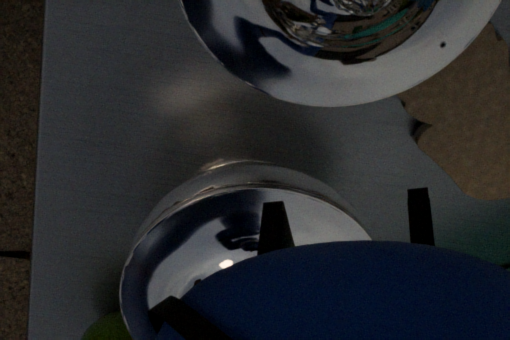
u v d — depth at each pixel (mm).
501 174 384
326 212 323
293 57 281
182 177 390
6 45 1400
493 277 124
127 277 339
